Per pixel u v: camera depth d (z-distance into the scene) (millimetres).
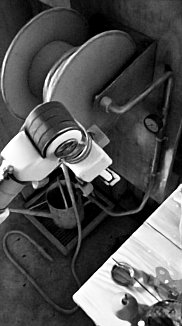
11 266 1736
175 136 1023
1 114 1388
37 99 922
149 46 818
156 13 771
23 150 454
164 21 769
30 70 831
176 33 766
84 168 518
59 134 420
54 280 1666
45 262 1726
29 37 776
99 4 894
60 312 1573
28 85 865
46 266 1713
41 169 466
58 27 823
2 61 1233
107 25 918
